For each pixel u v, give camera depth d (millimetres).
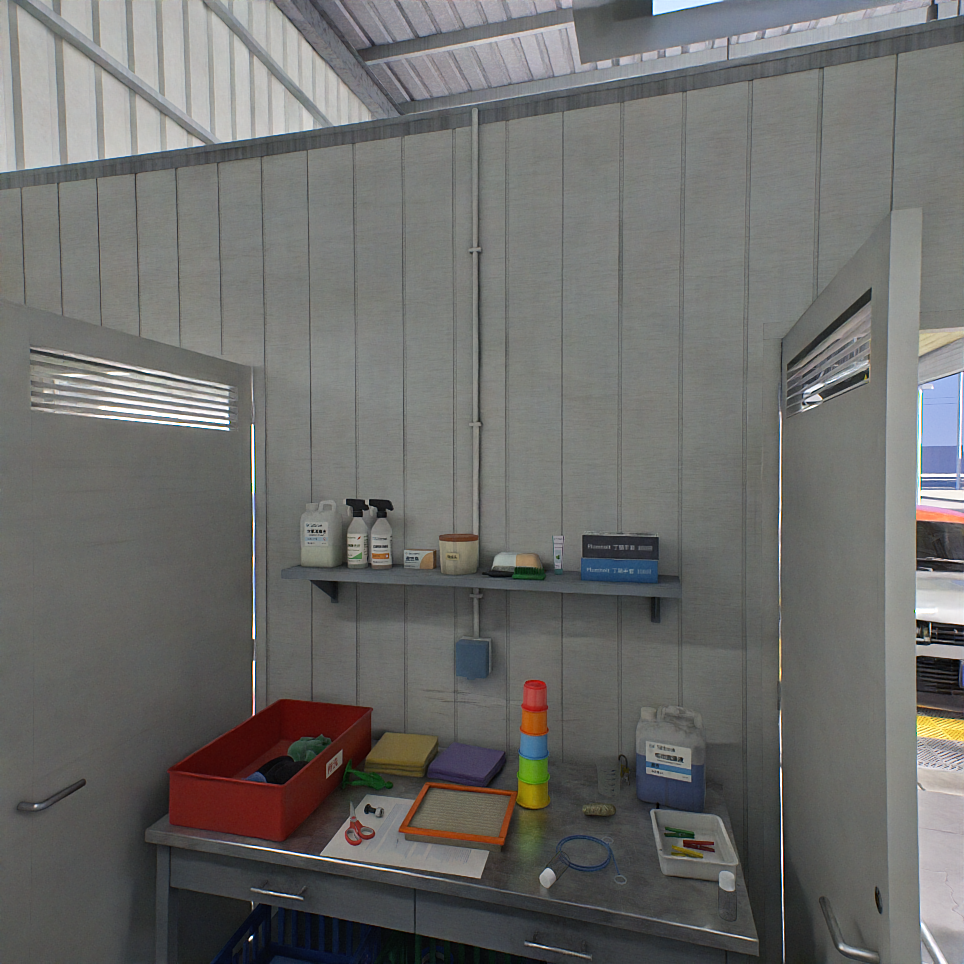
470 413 2190
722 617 1985
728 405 1969
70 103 3648
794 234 1913
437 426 2223
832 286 1324
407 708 2276
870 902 1088
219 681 2238
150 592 1915
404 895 1564
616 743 2078
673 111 1998
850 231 1875
